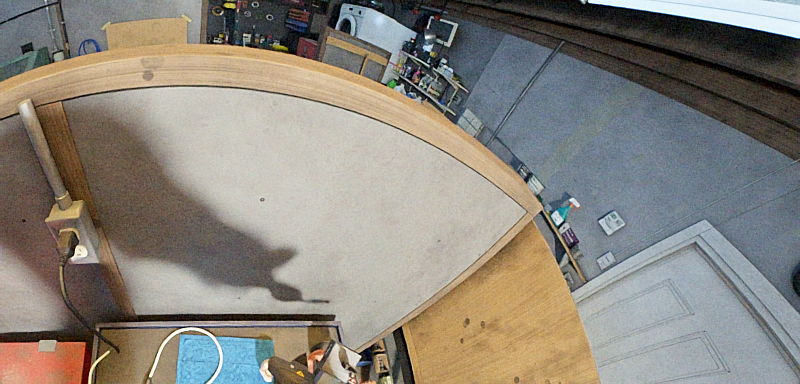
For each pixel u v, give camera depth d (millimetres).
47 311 683
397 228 397
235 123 256
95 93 211
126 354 684
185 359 679
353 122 232
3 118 207
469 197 280
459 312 562
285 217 404
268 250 486
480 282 469
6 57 1028
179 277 568
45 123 226
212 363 677
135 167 313
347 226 411
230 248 482
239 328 718
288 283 593
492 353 437
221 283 594
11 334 824
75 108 220
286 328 722
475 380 496
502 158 987
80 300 640
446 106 1369
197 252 492
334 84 188
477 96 907
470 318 519
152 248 476
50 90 188
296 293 635
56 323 758
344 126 240
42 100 197
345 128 243
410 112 189
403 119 203
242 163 312
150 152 293
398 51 1394
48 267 503
